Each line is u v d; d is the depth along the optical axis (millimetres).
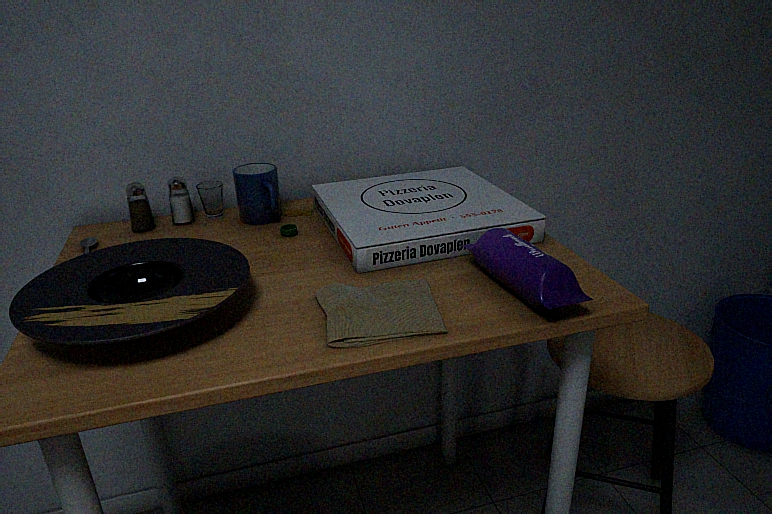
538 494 1430
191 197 1161
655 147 1425
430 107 1226
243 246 992
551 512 971
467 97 1240
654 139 1415
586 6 1233
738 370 1483
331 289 800
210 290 736
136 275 821
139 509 1413
